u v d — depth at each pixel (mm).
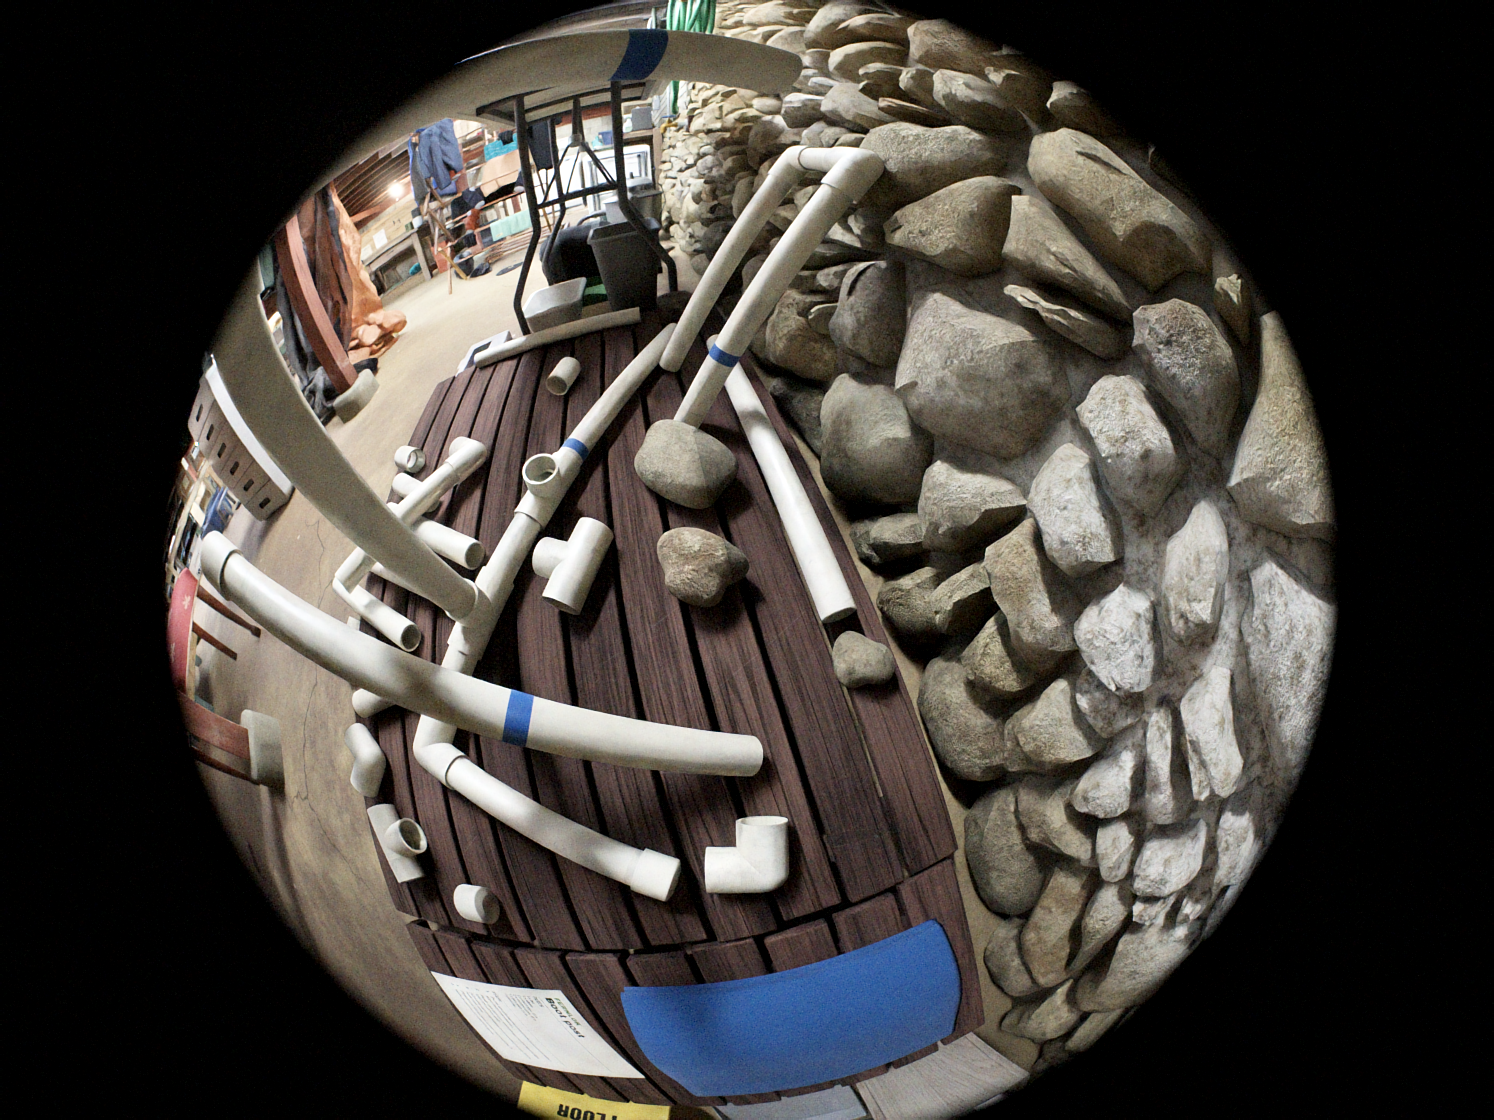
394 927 179
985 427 296
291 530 558
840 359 551
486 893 227
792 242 311
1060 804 231
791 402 651
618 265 745
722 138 545
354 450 709
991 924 289
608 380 627
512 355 697
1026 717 272
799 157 279
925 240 241
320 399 716
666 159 1308
